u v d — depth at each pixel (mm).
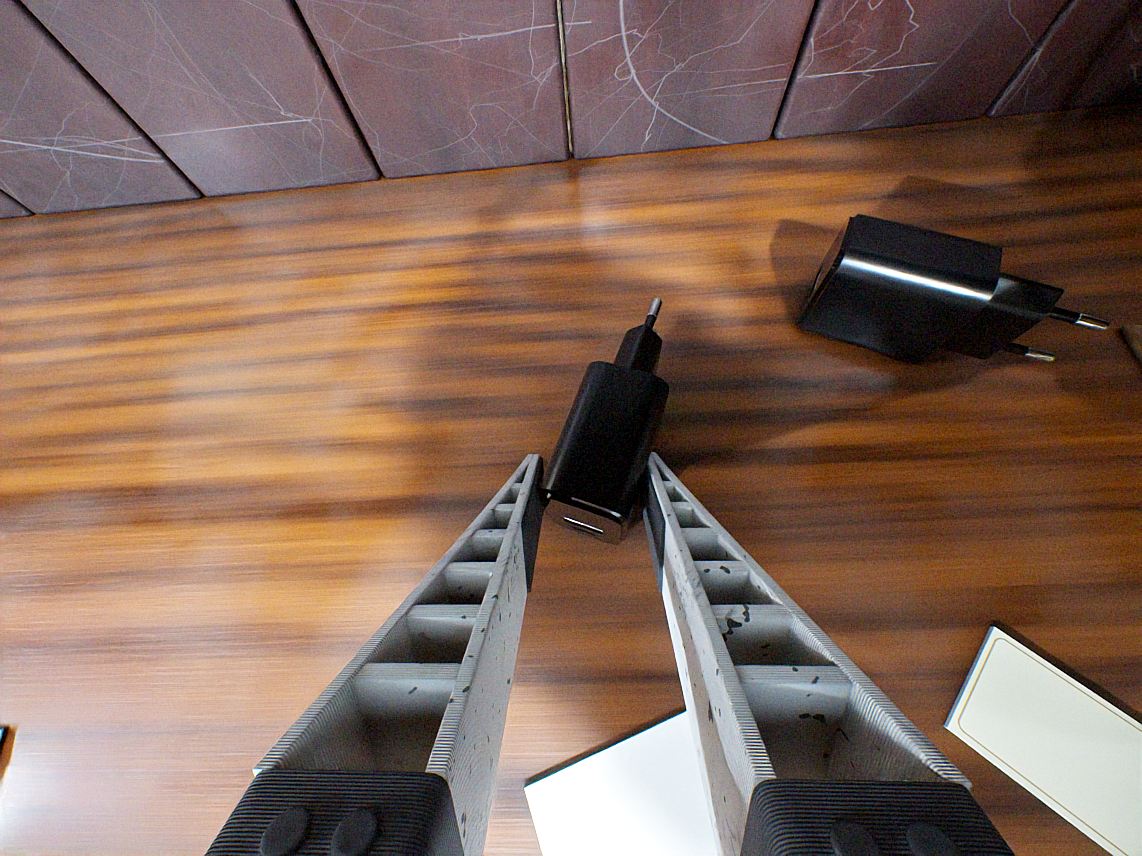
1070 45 195
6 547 171
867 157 220
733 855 55
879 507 149
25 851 129
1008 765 117
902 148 221
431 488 166
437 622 73
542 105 211
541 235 217
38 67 191
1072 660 127
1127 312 172
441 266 214
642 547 150
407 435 176
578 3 177
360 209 237
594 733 129
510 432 173
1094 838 110
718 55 194
